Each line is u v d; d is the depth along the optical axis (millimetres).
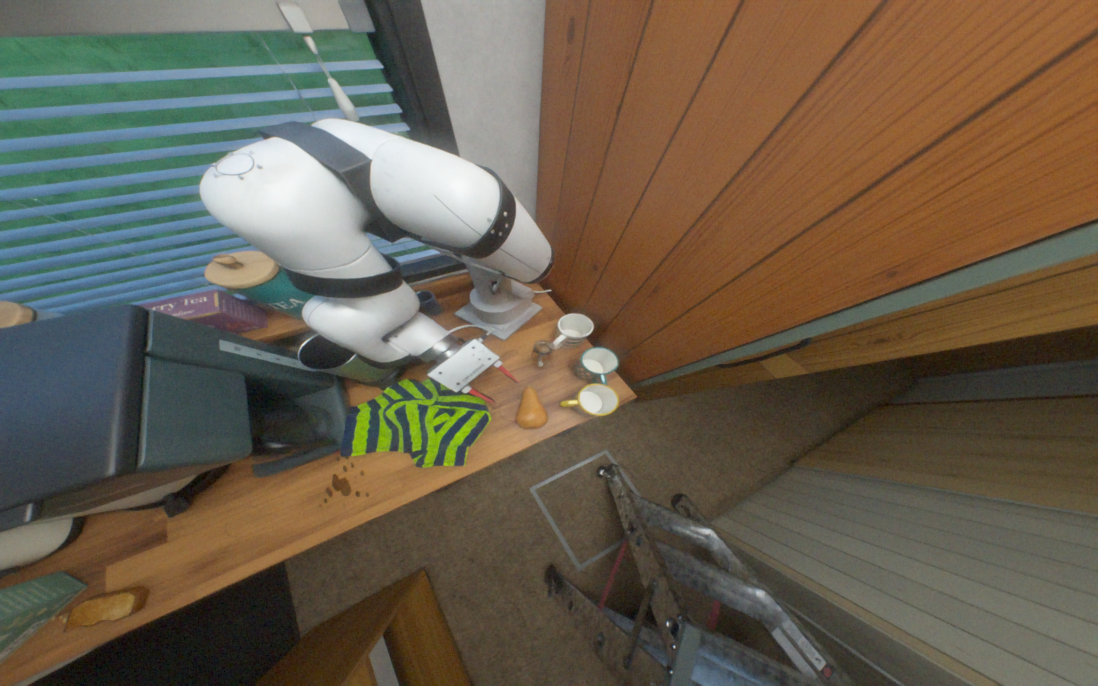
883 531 815
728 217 226
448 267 573
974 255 136
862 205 159
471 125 334
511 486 1210
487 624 984
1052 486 716
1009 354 1325
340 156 158
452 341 386
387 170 162
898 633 578
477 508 1160
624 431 1368
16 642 325
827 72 143
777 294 227
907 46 121
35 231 279
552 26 266
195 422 246
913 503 864
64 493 182
